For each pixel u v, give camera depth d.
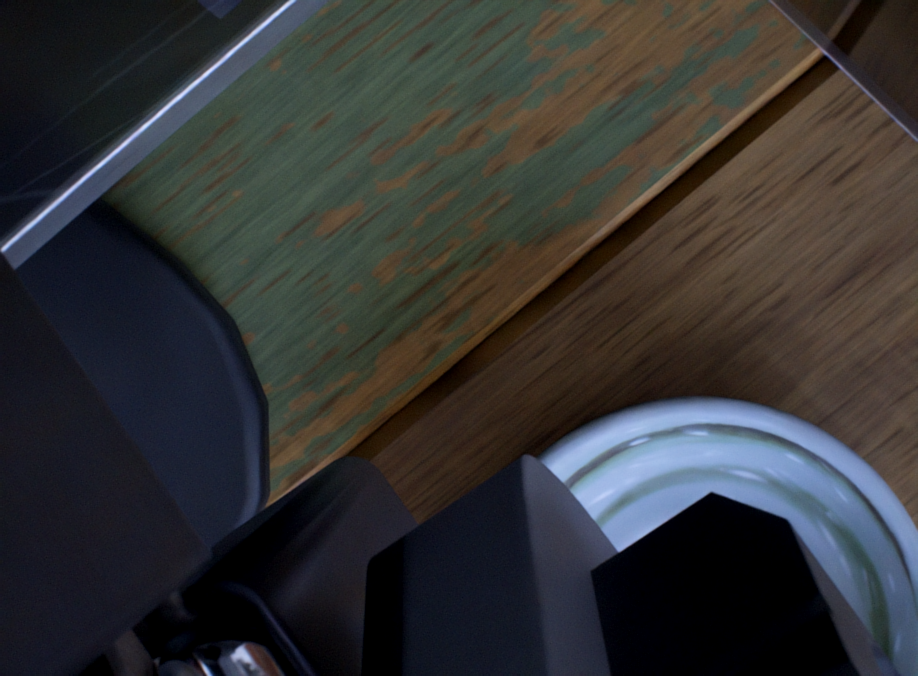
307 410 0.402
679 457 0.386
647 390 0.398
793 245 0.396
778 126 0.395
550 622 0.056
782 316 0.396
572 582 0.062
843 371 0.396
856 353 0.396
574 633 0.058
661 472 0.388
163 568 0.052
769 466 0.385
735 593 0.058
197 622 0.067
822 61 0.398
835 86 0.394
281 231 0.401
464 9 0.398
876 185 0.395
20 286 0.057
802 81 0.398
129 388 0.387
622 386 0.399
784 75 0.395
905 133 0.394
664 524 0.065
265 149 0.401
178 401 0.387
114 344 0.387
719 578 0.059
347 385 0.402
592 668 0.057
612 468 0.386
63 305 0.387
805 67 0.396
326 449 0.402
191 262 0.402
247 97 0.401
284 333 0.402
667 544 0.064
